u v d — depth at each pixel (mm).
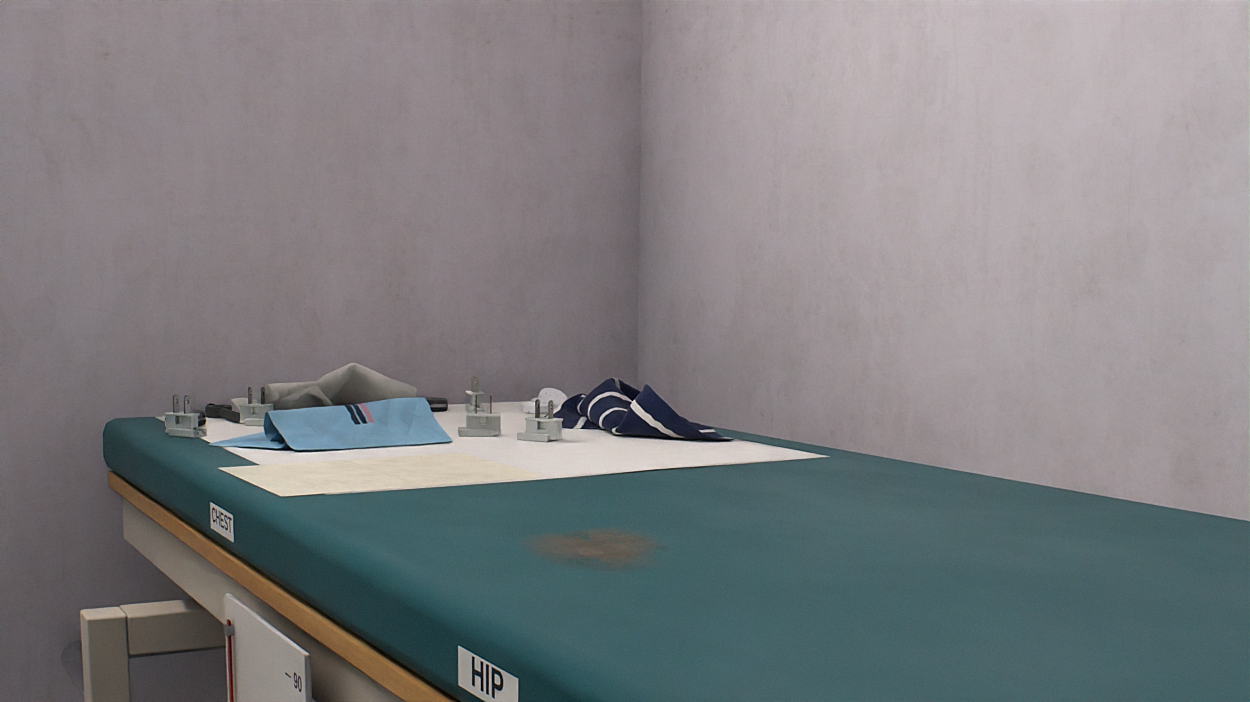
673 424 1470
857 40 1613
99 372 1647
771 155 1758
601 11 1972
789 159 1728
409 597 817
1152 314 1270
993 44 1431
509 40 1902
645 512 1050
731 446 1432
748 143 1799
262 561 1057
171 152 1676
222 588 1233
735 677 629
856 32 1614
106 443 1571
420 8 1832
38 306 1604
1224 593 781
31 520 1613
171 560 1397
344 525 978
